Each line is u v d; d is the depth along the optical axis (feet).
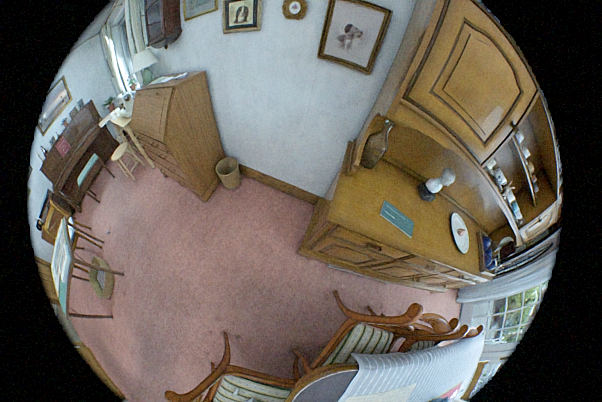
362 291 3.456
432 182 1.814
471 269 1.418
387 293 3.432
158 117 1.900
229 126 3.324
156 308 2.256
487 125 0.514
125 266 2.489
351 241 2.046
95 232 2.428
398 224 1.725
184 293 2.771
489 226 1.815
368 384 0.644
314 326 2.885
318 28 1.158
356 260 2.739
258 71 1.975
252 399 0.799
